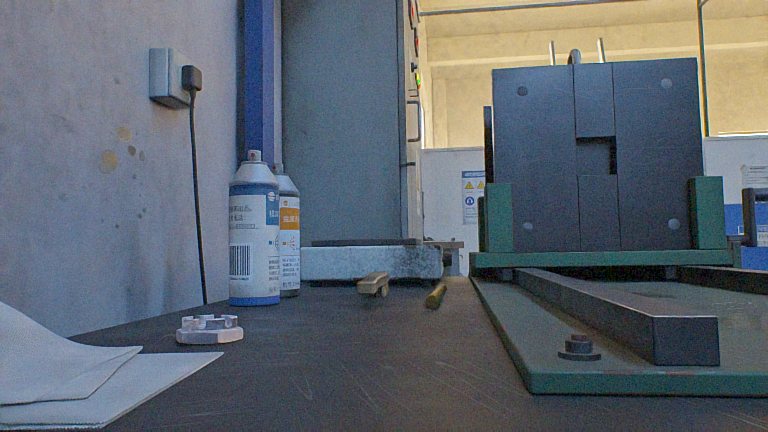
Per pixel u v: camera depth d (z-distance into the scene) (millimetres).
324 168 1573
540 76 839
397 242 971
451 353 344
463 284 972
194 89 928
